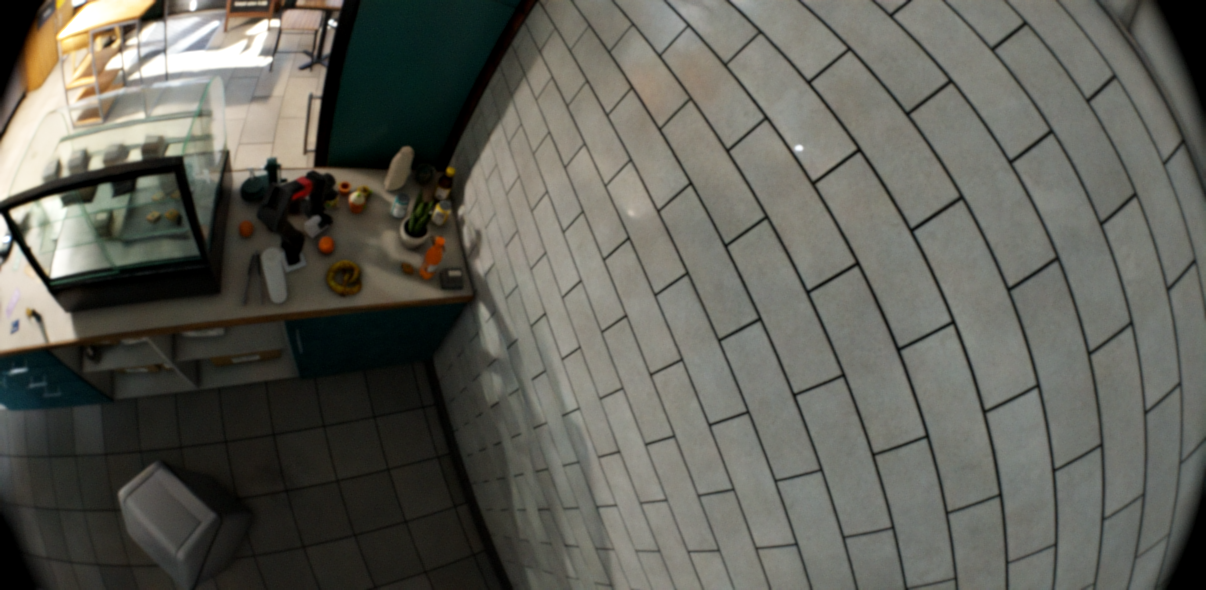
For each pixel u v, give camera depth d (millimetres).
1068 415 256
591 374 1049
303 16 2105
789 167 599
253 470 1333
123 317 614
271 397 1557
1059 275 275
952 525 394
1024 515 291
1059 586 181
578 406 1111
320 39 2366
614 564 1059
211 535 717
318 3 1910
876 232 503
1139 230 137
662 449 879
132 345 811
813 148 561
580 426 1111
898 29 398
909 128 432
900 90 428
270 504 1315
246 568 1059
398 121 1415
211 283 849
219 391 1365
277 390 1594
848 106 501
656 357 872
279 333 1343
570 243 1067
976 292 388
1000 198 340
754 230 667
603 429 1033
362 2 860
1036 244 302
